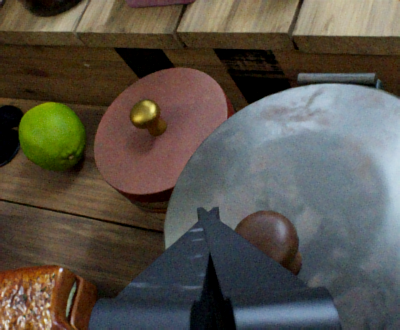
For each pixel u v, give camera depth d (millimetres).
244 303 125
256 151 243
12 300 484
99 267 529
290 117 246
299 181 229
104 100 676
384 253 206
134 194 426
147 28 517
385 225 209
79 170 589
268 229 199
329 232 215
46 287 476
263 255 158
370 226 211
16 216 594
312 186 226
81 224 558
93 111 618
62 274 478
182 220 246
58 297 472
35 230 577
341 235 213
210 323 167
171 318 123
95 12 554
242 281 146
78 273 535
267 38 469
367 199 216
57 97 712
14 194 609
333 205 219
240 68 526
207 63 536
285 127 244
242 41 483
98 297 515
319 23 446
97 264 531
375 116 232
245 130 253
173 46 520
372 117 232
